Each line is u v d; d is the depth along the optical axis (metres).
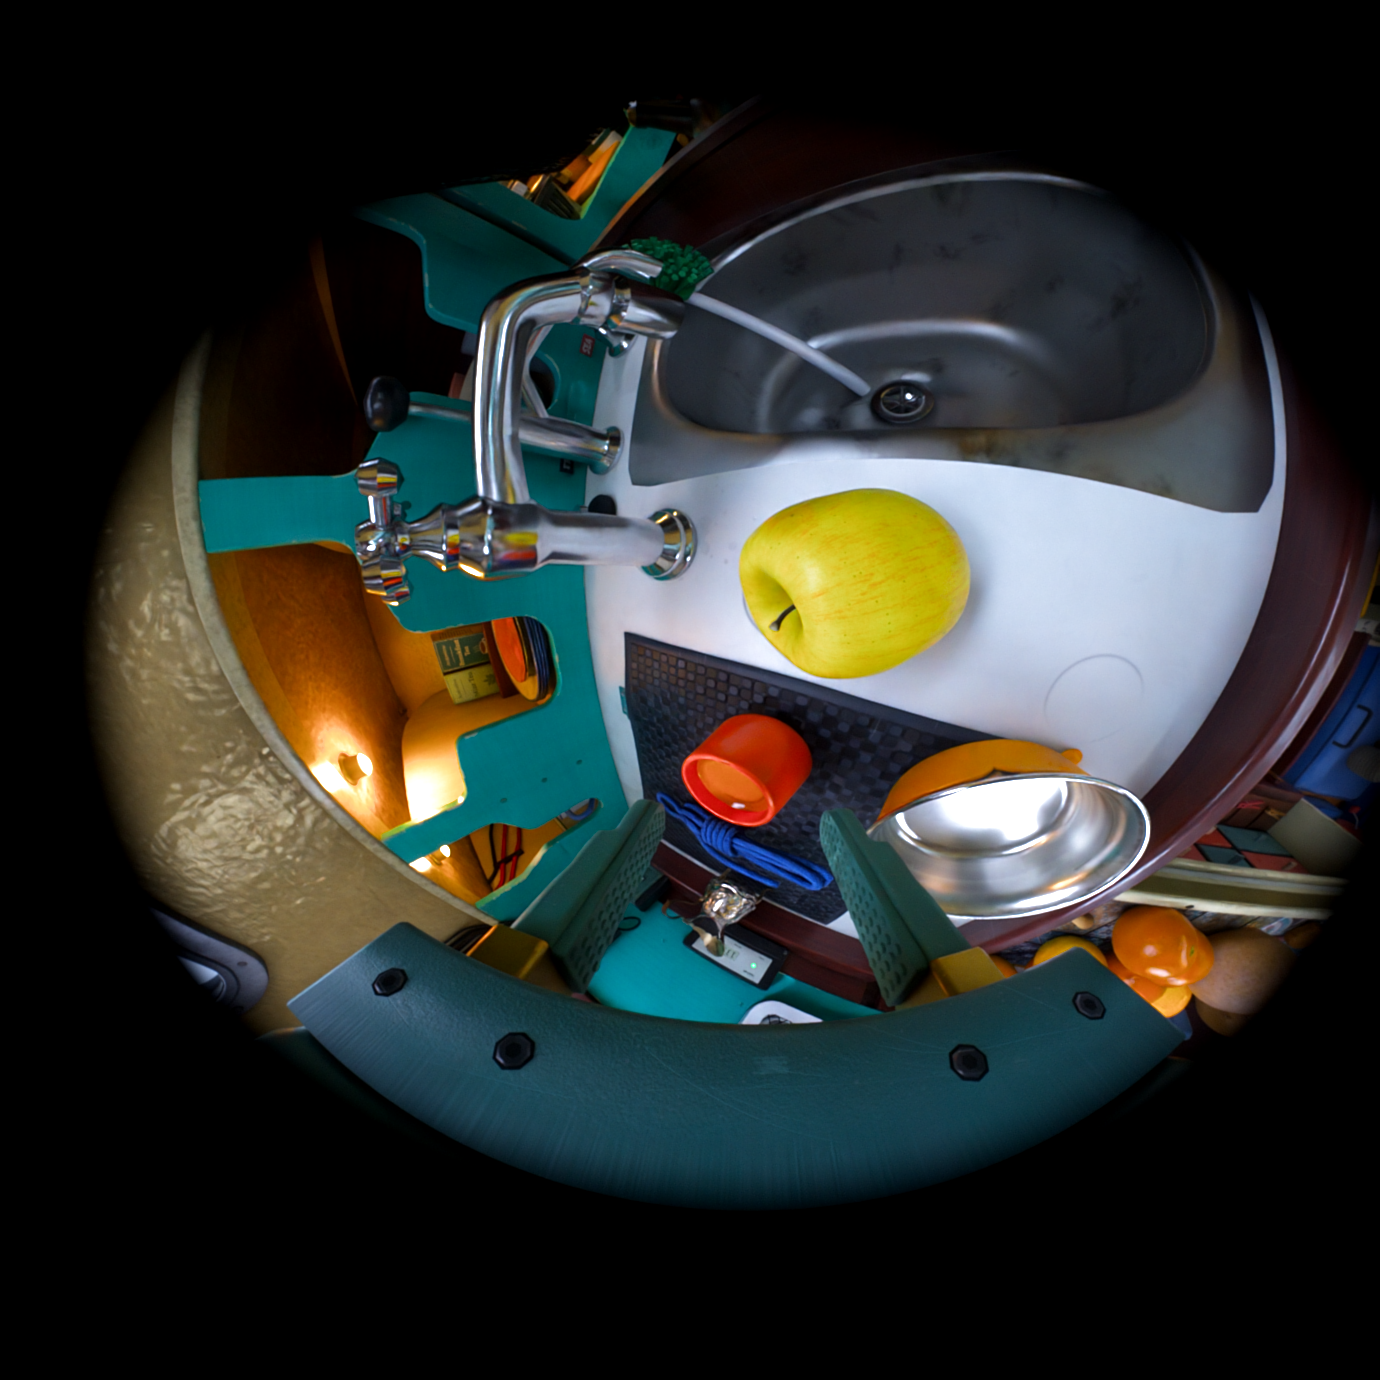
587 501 0.218
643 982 0.181
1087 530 0.064
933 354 0.129
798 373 0.196
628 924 0.264
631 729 0.287
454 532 0.069
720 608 0.176
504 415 0.056
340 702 0.142
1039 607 0.086
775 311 0.127
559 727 0.264
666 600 0.199
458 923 0.154
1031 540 0.079
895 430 0.091
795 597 0.068
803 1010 0.152
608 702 0.296
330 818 0.079
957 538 0.065
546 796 0.258
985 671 0.106
